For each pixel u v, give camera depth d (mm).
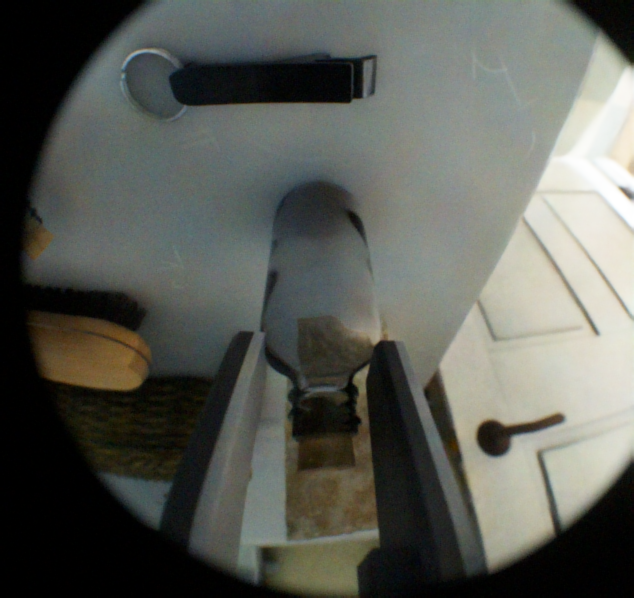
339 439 70
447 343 261
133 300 171
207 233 138
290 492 133
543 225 866
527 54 92
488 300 687
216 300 179
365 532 342
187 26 76
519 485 435
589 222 887
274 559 444
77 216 120
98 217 123
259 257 154
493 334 629
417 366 295
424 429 60
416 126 110
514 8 80
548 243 814
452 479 50
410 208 140
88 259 141
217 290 171
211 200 125
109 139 98
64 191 110
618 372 557
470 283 193
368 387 90
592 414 505
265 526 338
